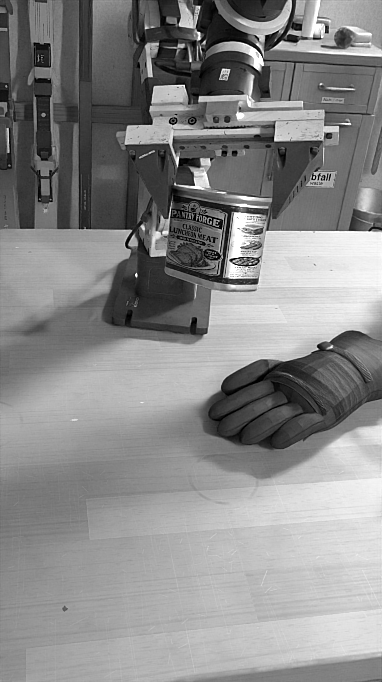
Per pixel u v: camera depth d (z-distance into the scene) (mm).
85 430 766
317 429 769
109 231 1184
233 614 592
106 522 662
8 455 723
